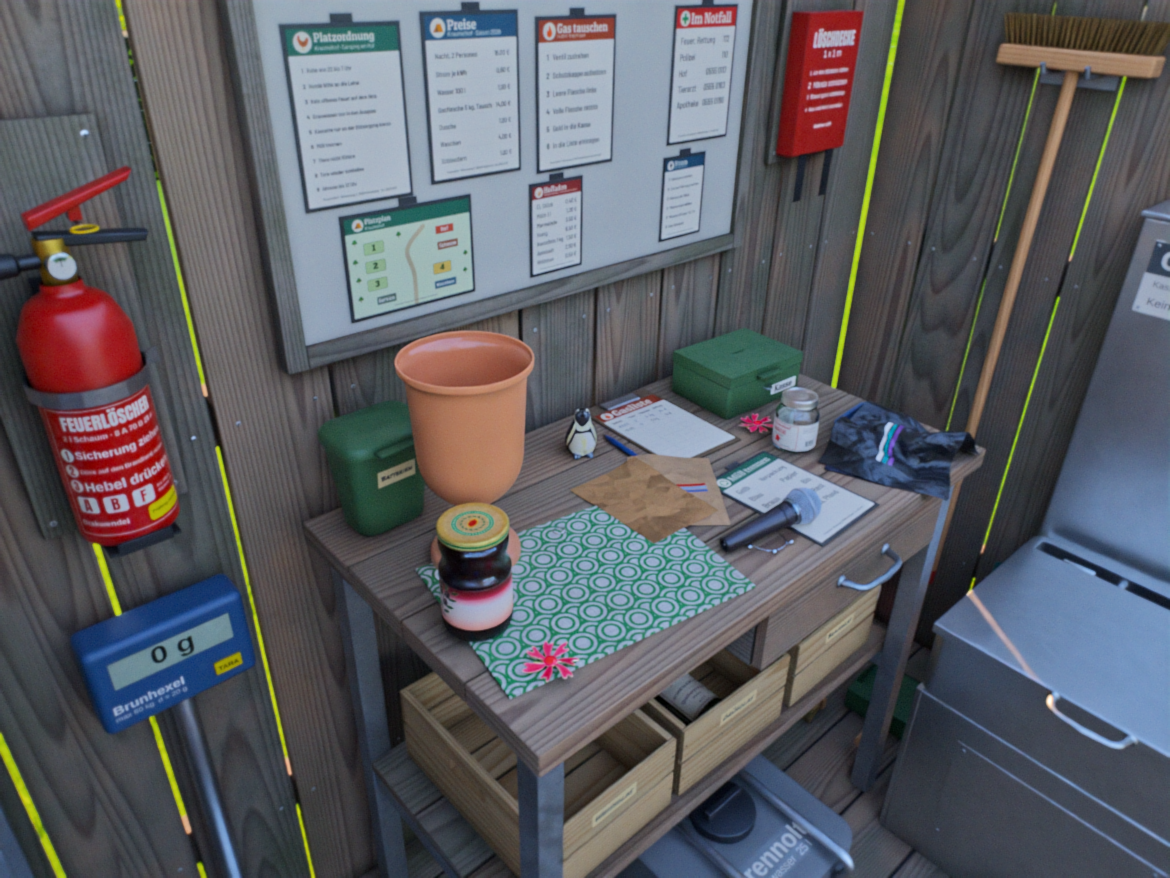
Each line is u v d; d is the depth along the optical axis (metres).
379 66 1.093
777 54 1.620
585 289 1.478
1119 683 1.437
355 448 1.136
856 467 1.404
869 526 1.280
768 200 1.780
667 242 1.593
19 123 0.868
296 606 1.351
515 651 1.030
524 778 0.994
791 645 1.308
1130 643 1.523
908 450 1.429
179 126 0.981
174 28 0.941
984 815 1.617
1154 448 1.605
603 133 1.386
